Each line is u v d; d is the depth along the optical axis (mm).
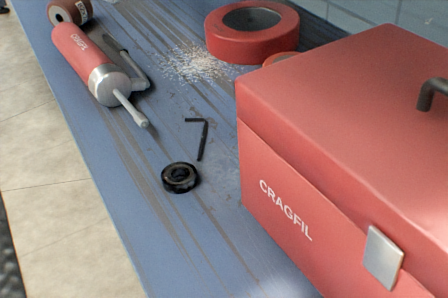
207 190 571
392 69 433
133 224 535
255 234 512
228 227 522
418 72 426
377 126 367
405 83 413
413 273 306
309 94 409
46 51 902
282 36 788
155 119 698
